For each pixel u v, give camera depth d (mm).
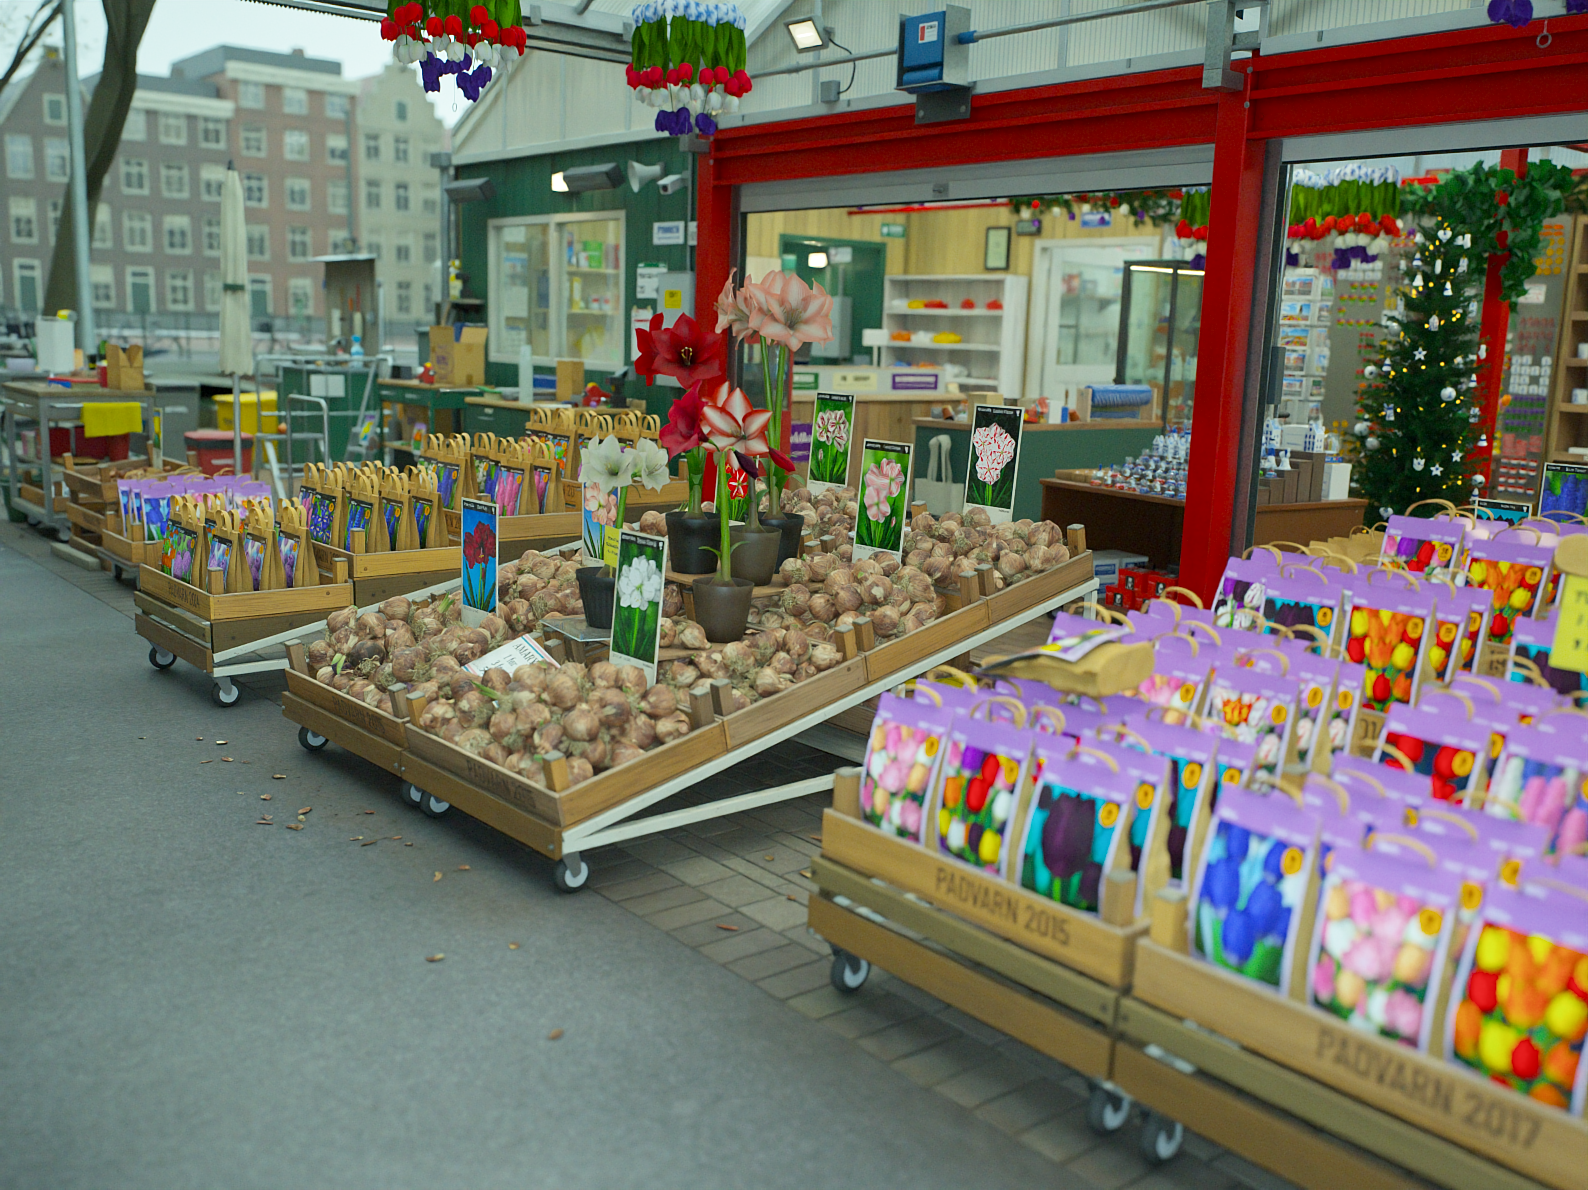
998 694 2998
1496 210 7187
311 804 4048
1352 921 2113
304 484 5711
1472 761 2485
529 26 7026
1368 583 3144
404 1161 2357
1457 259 6544
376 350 11863
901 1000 2987
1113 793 2464
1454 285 6501
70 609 6512
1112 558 6939
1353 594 3169
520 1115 2505
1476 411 6519
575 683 3648
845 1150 2433
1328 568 3581
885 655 4028
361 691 4212
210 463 9630
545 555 5010
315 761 4436
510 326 10556
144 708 4954
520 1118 2496
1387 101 4959
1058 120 5988
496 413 8587
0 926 3189
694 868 3674
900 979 3084
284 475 9866
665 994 2976
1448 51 4785
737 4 7432
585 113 8767
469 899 3426
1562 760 2379
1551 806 2369
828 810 2931
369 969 3042
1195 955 2318
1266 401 5607
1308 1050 2127
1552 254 8692
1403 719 2595
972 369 12390
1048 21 5885
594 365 9026
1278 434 6494
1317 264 9871
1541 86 4573
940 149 6572
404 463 10245
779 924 3348
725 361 8063
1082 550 4570
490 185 9574
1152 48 5648
